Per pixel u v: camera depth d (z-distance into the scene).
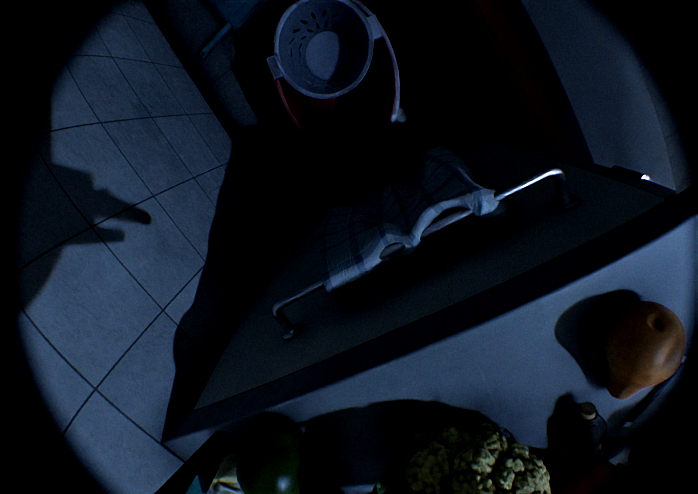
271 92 0.936
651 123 0.715
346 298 0.398
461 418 0.296
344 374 0.279
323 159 1.024
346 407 0.289
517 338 0.251
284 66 0.666
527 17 0.640
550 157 0.434
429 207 0.323
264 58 0.894
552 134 0.837
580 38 0.642
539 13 0.625
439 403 0.285
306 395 0.283
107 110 0.478
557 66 0.674
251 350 0.413
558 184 0.306
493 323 0.244
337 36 0.739
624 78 0.673
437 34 0.861
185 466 0.121
